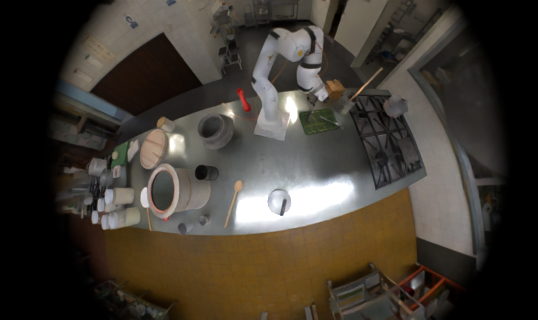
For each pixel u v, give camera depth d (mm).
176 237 1219
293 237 1242
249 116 693
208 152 635
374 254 1082
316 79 444
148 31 730
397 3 669
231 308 911
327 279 1039
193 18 917
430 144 916
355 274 1022
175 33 938
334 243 1189
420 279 697
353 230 1219
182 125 703
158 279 963
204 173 478
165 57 1177
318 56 308
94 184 573
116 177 585
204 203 539
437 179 838
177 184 354
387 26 1428
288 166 600
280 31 251
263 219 527
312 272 1086
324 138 638
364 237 1175
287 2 2099
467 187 468
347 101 555
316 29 225
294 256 1167
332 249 1166
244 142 645
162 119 606
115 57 721
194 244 1203
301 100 718
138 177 598
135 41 735
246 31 2797
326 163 597
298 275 1083
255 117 689
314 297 962
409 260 958
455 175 611
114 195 422
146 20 605
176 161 626
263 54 332
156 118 1870
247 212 539
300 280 1058
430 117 858
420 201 1076
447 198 688
